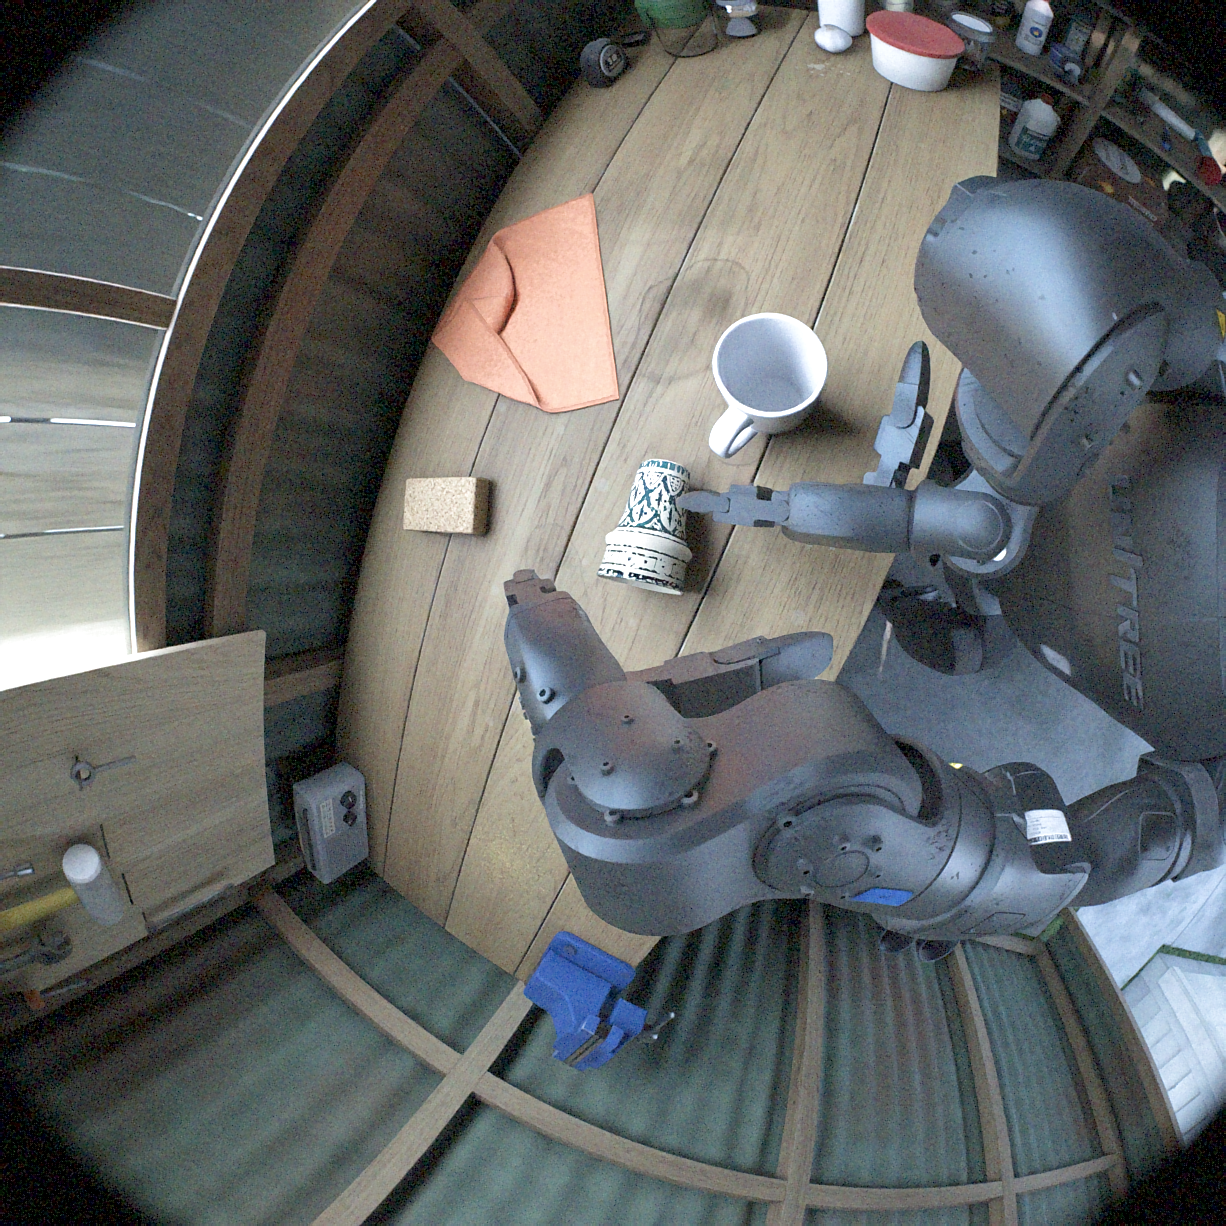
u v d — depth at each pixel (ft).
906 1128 1.277
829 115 0.950
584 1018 1.407
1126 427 0.236
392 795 2.024
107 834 0.832
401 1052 1.425
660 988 2.401
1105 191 1.502
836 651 1.267
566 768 0.401
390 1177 0.670
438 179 1.308
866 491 0.754
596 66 1.052
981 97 0.659
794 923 3.369
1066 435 0.254
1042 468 0.319
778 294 1.175
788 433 1.237
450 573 1.698
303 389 1.399
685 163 1.178
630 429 1.395
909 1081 1.677
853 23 0.671
